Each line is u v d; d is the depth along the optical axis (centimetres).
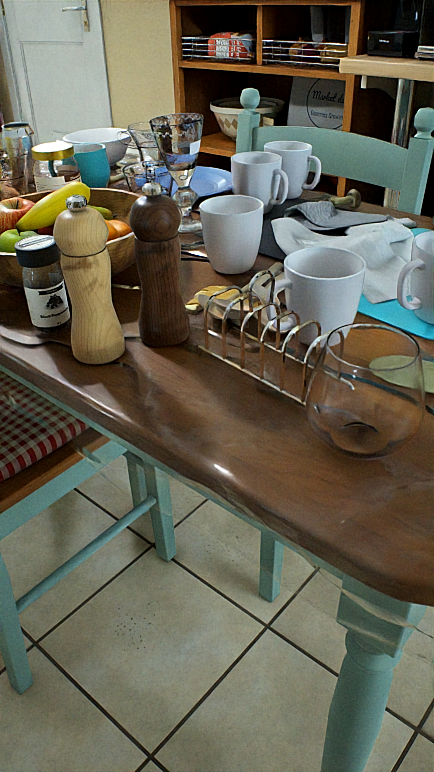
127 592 126.3
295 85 202.0
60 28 312.5
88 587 127.6
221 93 237.0
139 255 59.2
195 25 213.7
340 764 67.2
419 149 101.5
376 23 172.1
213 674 110.6
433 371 58.8
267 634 117.3
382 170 109.2
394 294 72.7
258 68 192.4
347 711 60.5
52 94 343.6
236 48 197.9
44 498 95.0
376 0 167.7
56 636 117.8
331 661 112.1
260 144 123.8
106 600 124.8
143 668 111.9
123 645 116.0
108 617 121.3
